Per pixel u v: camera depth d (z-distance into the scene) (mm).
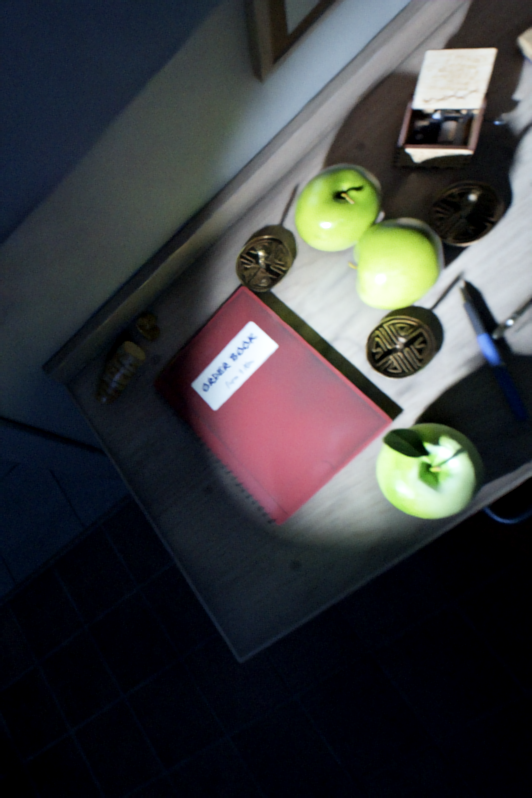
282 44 474
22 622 1766
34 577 1762
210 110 512
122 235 592
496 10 541
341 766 1298
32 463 936
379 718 1268
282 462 594
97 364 729
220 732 1438
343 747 1298
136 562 1597
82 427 982
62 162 276
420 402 545
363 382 572
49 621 1718
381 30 559
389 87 585
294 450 589
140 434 690
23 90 232
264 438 605
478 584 1201
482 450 517
